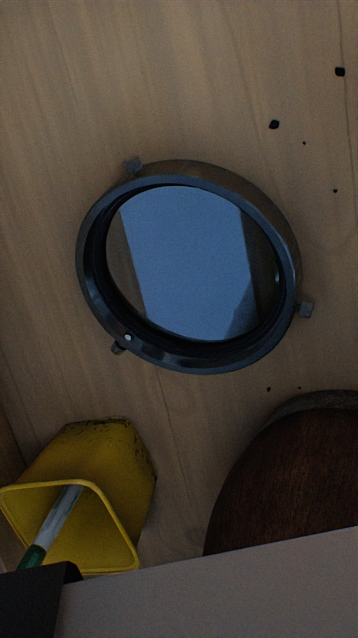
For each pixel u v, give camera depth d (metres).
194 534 0.530
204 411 0.466
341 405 0.407
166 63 0.356
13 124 0.397
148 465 0.494
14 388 0.503
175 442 0.487
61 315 0.458
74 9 0.355
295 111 0.351
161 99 0.366
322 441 0.375
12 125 0.397
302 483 0.356
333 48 0.331
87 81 0.372
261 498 0.360
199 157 0.377
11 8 0.363
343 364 0.418
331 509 0.343
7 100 0.390
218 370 0.421
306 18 0.328
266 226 0.365
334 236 0.379
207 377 0.451
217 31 0.342
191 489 0.507
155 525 0.537
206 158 0.376
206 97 0.359
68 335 0.465
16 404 0.511
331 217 0.374
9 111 0.393
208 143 0.372
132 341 0.432
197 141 0.373
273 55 0.340
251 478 0.375
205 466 0.491
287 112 0.352
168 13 0.344
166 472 0.505
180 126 0.371
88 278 0.417
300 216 0.378
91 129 0.386
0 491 0.450
